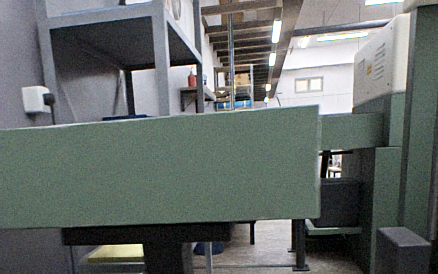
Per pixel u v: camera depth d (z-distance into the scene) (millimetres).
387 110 2808
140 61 2303
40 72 1515
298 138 619
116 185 682
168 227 860
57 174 694
